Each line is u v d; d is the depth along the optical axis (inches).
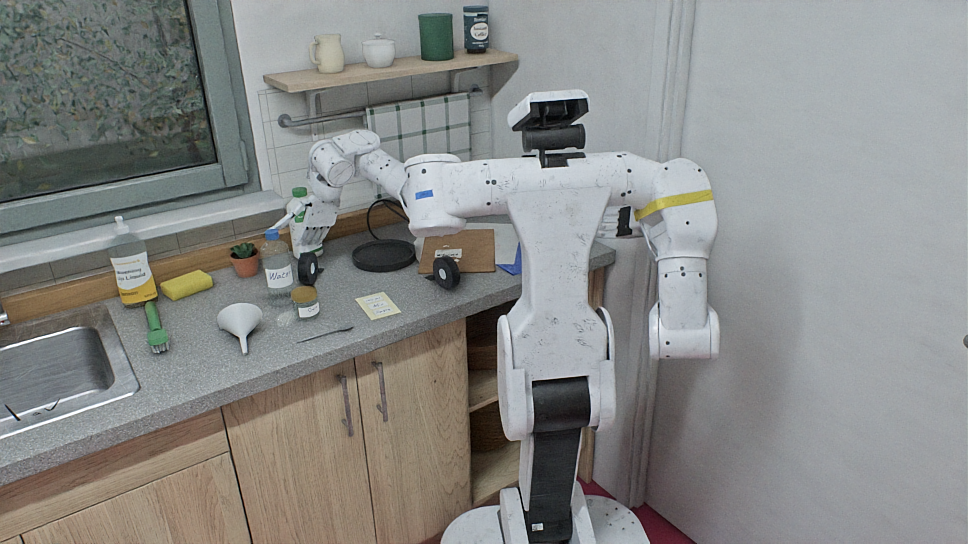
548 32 77.48
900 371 56.57
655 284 75.38
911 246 53.20
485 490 83.56
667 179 48.24
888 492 60.36
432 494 75.84
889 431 58.77
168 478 56.44
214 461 58.41
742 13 59.74
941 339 53.18
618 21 68.59
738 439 73.25
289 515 65.15
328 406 63.43
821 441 64.71
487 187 47.65
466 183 48.11
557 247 49.65
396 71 72.68
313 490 65.81
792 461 68.13
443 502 77.37
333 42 70.69
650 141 68.55
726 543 78.98
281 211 78.22
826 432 64.00
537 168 48.28
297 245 70.03
